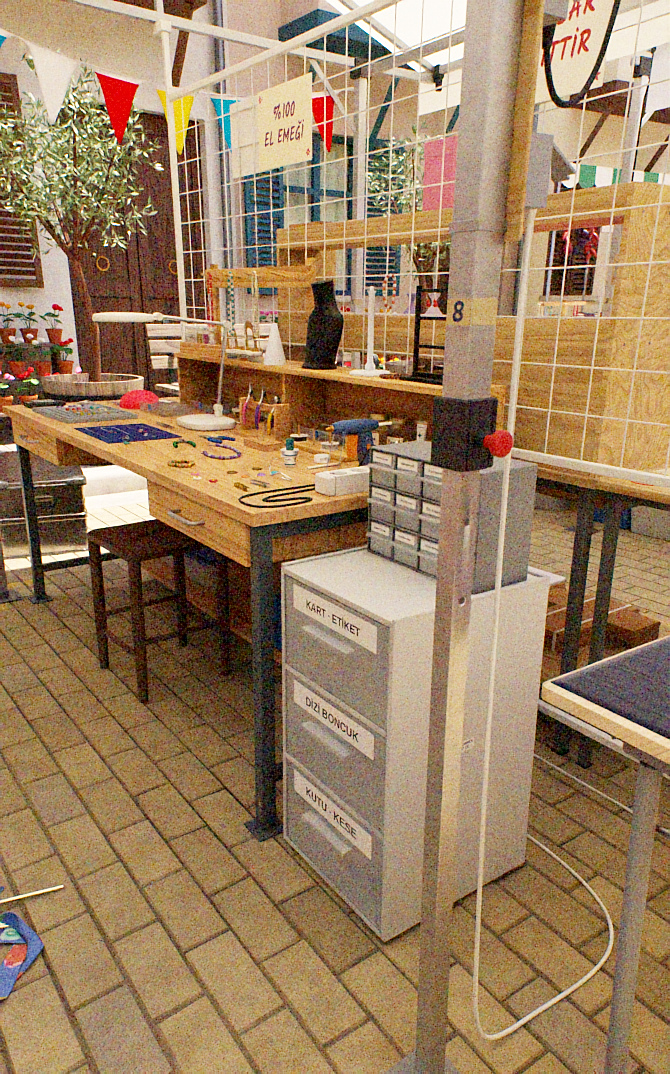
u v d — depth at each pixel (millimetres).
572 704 912
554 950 1474
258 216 7056
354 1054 1275
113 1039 1301
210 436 2303
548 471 1910
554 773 2003
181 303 3201
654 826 927
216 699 2351
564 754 2090
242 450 2135
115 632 2821
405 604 1345
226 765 2021
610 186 1677
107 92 2918
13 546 3600
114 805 1867
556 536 4016
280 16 6750
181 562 2608
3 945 1484
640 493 1720
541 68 1679
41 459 4020
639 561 3643
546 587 1473
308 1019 1331
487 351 870
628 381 1794
